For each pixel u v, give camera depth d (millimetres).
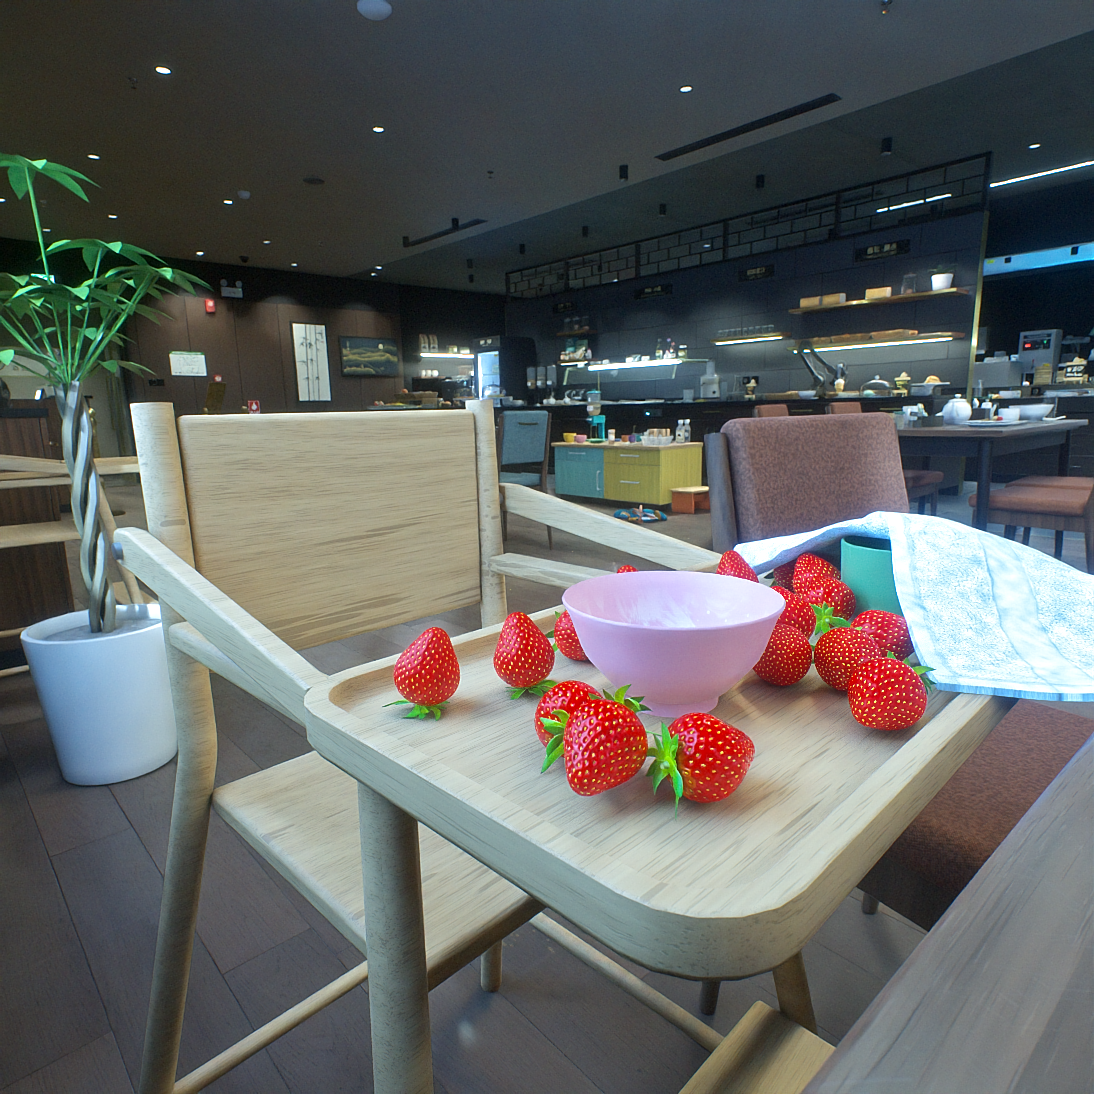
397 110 4871
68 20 3748
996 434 2916
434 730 356
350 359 11041
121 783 1788
